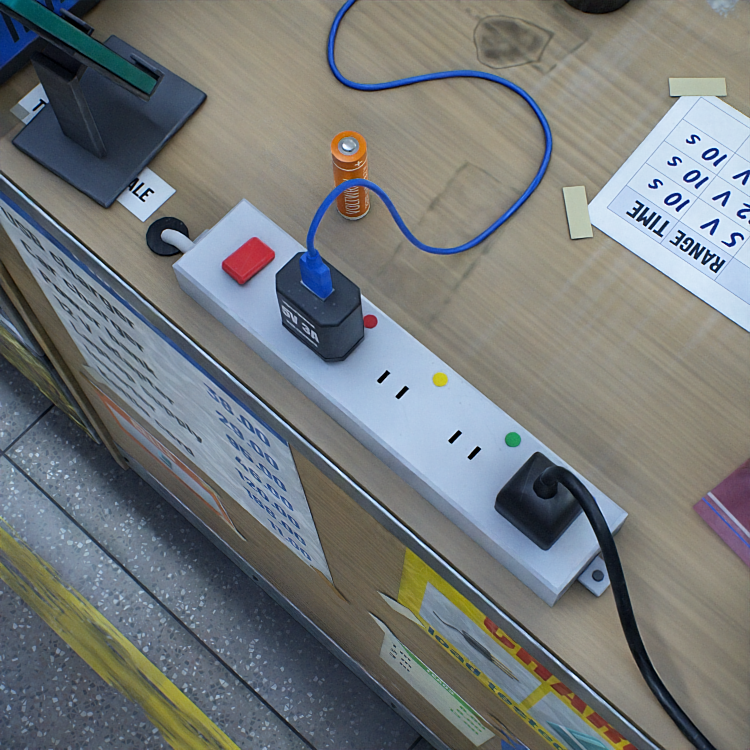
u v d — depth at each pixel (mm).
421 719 1417
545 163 767
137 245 758
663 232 753
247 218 729
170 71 791
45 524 1634
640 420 714
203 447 1082
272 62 799
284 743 1536
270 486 986
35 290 1115
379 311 708
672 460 706
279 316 708
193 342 736
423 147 776
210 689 1559
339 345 676
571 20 805
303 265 638
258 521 1184
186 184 771
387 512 699
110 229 762
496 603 682
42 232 885
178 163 776
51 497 1646
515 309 739
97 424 1500
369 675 1457
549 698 821
